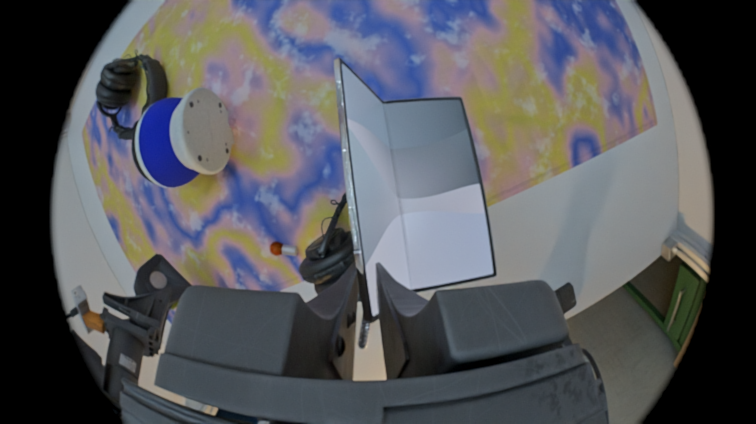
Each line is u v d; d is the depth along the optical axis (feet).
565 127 1.021
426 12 0.893
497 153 1.096
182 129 0.740
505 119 1.039
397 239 0.602
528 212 1.185
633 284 2.721
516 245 1.251
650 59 0.774
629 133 0.979
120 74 0.791
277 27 0.933
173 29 0.894
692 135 0.714
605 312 2.727
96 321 0.569
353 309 0.358
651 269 2.639
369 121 0.568
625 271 1.285
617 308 2.628
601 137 1.013
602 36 0.809
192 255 1.388
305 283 1.393
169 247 1.385
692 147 0.754
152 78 0.874
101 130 1.099
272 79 1.013
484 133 1.069
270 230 1.287
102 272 1.450
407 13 0.900
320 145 1.115
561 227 1.202
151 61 0.856
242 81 1.026
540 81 0.959
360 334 1.119
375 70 1.002
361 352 1.570
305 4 0.892
